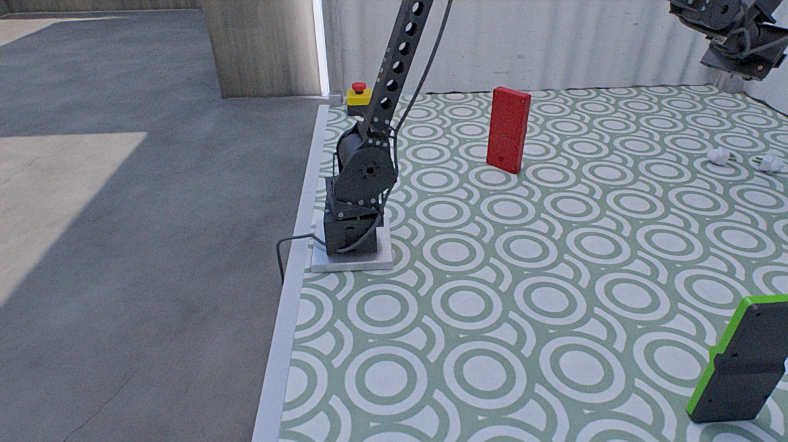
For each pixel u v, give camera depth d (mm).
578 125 1276
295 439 549
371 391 601
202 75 4026
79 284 1865
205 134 3027
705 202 955
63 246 2070
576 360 637
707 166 1079
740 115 1318
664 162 1097
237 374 1505
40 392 1460
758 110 1346
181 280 1877
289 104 3445
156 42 4955
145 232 2149
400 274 785
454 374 621
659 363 632
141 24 5660
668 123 1280
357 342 667
